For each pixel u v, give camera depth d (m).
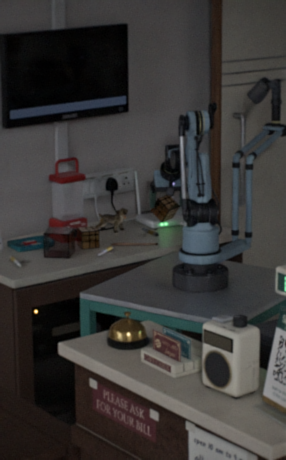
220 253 3.677
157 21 4.384
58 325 3.958
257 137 3.909
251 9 4.387
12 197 4.178
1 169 4.132
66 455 2.629
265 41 4.447
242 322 2.239
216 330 2.249
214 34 4.356
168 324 3.518
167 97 4.474
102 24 4.253
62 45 4.102
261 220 4.603
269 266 4.668
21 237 4.205
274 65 4.490
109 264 3.953
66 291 3.867
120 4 4.280
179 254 3.692
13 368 3.841
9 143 4.131
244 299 3.592
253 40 4.419
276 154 4.577
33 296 3.799
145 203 4.509
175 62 4.465
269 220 4.623
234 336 2.218
